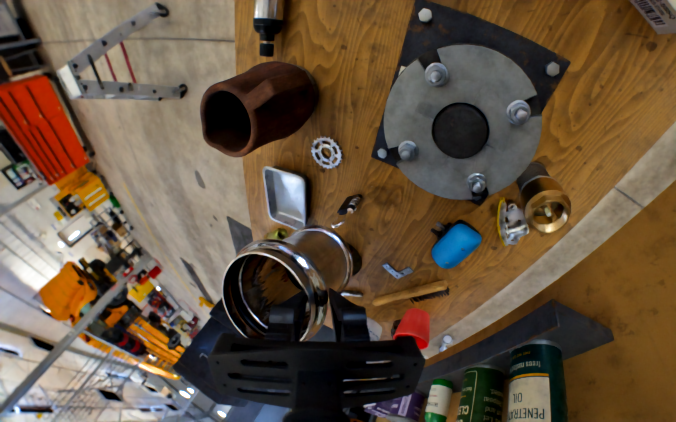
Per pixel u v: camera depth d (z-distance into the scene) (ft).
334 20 0.929
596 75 0.600
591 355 0.597
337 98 1.217
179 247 14.006
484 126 0.689
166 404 30.356
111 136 8.782
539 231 0.830
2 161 14.821
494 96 0.634
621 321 0.532
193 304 28.734
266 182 1.781
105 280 24.854
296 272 0.725
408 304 2.213
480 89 0.642
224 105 1.019
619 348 0.501
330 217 1.875
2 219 16.348
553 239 1.152
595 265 0.741
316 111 1.321
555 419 0.482
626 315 0.522
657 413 0.311
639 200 2.431
